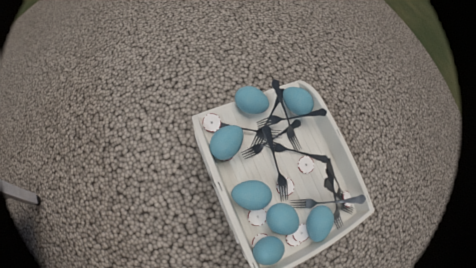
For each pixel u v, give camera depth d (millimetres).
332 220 357
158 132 738
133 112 768
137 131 737
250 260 334
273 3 1064
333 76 863
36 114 752
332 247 578
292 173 451
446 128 780
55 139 707
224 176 447
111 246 560
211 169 406
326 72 870
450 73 1036
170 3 1047
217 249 585
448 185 626
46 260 473
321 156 465
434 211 580
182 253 574
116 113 764
